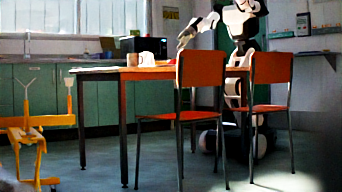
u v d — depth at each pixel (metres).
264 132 3.465
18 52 4.621
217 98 5.818
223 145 2.331
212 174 2.723
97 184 2.522
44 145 1.346
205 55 2.202
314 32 4.312
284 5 4.726
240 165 2.958
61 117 1.751
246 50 3.452
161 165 3.079
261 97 5.152
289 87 2.592
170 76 2.639
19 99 4.047
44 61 4.198
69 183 2.537
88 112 4.508
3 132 1.710
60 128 4.307
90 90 4.529
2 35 4.525
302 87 4.535
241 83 3.062
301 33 4.468
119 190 2.379
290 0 4.645
